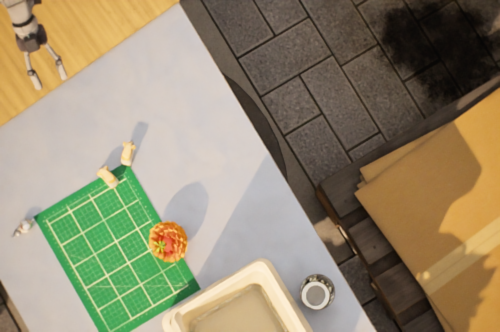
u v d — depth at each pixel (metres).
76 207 3.027
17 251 3.014
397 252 3.372
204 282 3.004
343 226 3.428
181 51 3.088
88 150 3.051
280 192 3.037
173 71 3.080
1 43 3.078
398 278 3.385
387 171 3.405
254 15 3.641
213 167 3.046
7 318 3.510
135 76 3.078
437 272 3.365
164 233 2.964
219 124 3.061
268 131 3.591
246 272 2.759
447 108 3.454
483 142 3.417
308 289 2.975
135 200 3.030
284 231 3.023
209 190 3.037
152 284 3.001
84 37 3.081
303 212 3.030
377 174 3.408
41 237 3.019
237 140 3.055
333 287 2.915
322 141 3.587
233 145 3.054
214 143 3.054
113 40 3.080
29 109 3.065
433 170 3.405
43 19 3.087
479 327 3.344
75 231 3.019
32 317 2.991
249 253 3.015
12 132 3.057
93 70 3.080
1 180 3.039
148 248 3.013
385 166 3.411
